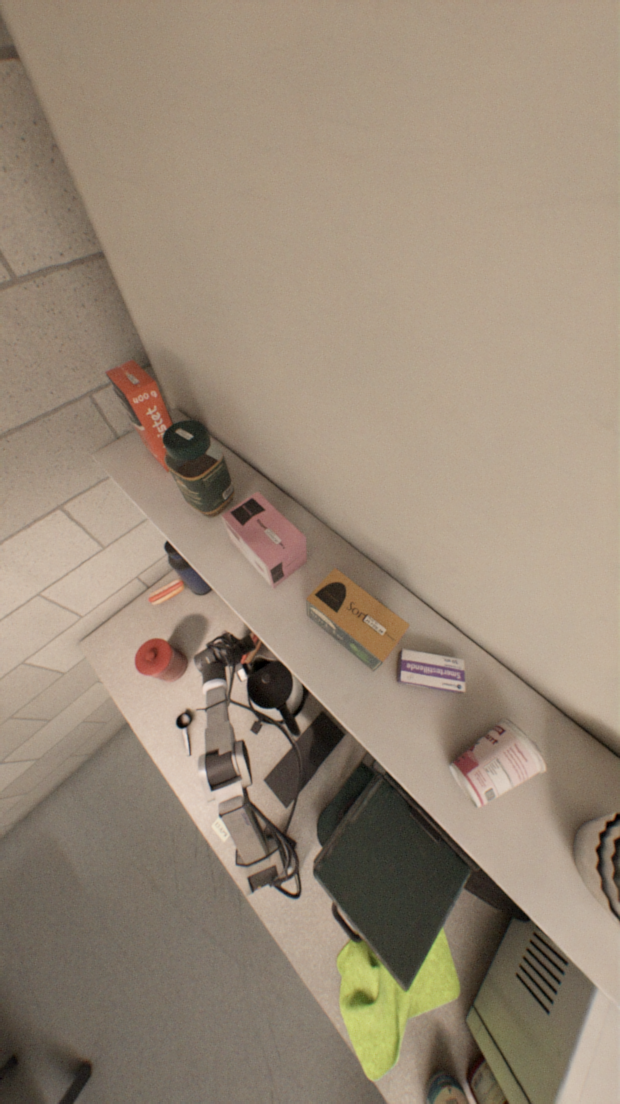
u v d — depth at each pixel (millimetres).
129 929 1323
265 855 657
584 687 376
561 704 430
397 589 528
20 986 1233
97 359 630
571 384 205
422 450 328
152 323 577
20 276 485
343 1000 665
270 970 1266
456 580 425
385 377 304
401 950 477
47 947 1290
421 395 289
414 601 518
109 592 1045
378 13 159
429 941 481
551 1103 453
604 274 164
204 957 1283
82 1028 1181
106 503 842
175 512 606
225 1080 1122
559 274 176
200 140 277
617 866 295
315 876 522
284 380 415
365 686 452
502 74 145
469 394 257
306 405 416
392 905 503
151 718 951
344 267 262
